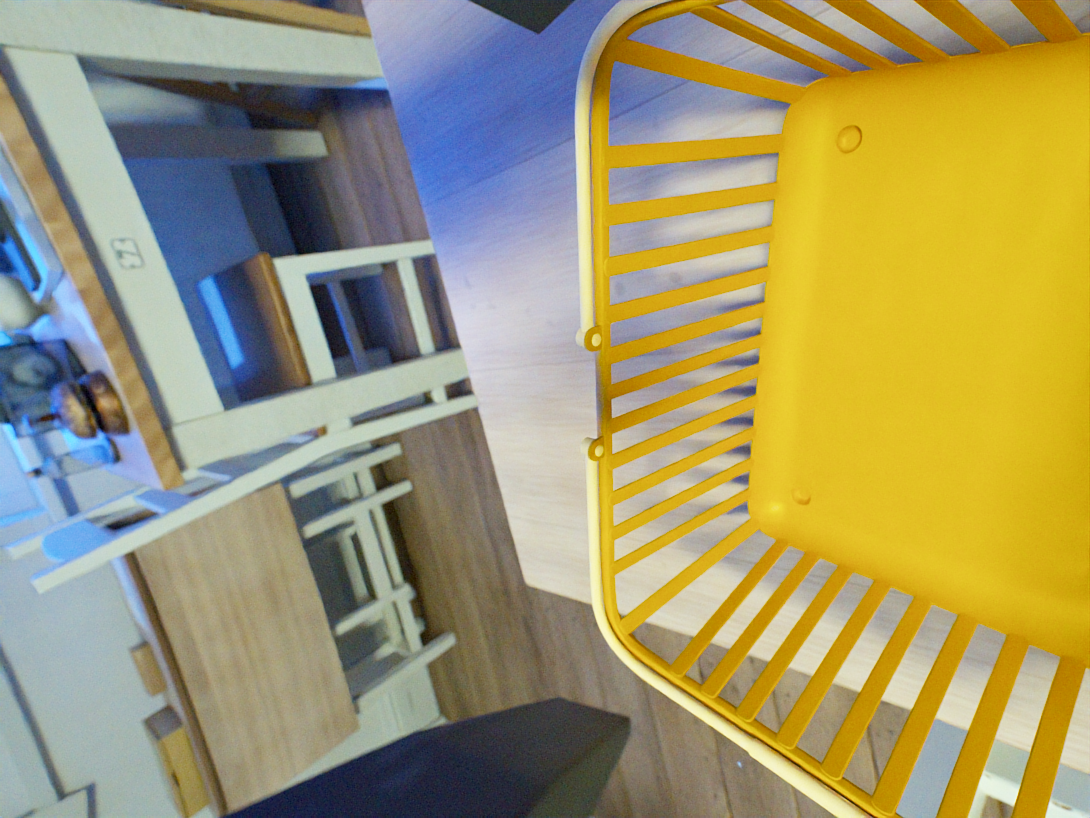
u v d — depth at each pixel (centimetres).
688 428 19.0
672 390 24.9
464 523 193.8
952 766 37.9
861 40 17.2
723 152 16.6
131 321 98.6
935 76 15.7
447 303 163.5
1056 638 17.7
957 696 21.0
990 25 15.5
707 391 19.1
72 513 177.0
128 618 185.4
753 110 19.5
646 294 24.3
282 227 210.0
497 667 207.4
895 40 13.6
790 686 124.3
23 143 89.4
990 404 17.4
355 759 5.5
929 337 17.8
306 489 186.6
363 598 221.6
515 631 192.3
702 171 21.2
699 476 25.3
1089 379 15.9
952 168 16.3
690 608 28.1
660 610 29.5
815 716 122.4
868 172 17.6
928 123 16.4
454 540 201.9
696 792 154.8
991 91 15.4
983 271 16.6
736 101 19.8
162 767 172.6
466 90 27.7
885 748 114.3
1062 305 15.8
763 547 24.3
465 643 218.6
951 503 18.8
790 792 133.5
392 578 210.5
